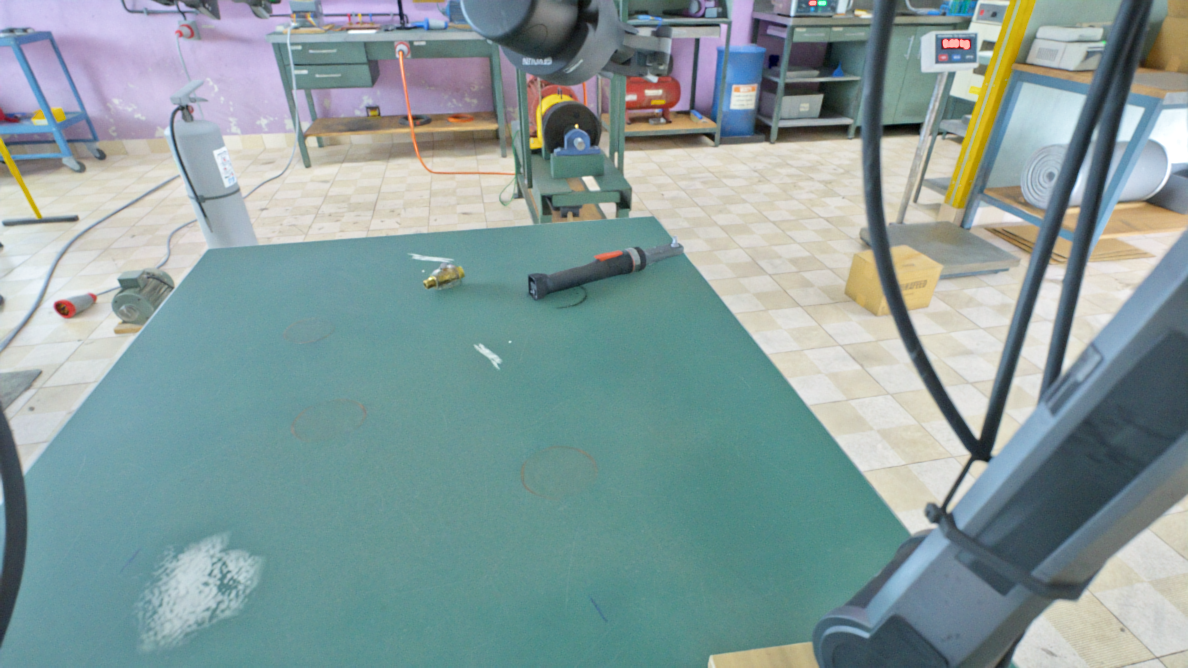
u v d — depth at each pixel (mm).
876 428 1835
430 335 754
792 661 393
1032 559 200
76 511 513
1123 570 1413
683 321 787
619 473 554
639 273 906
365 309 809
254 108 4311
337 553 478
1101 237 2576
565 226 1062
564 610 438
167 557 474
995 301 2523
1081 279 234
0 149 2970
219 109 4269
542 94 2882
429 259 943
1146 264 2839
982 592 217
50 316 2375
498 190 3686
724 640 419
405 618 432
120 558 473
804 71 4491
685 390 661
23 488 224
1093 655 1239
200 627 425
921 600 229
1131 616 1314
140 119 4201
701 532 498
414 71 4399
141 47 3984
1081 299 2542
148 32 3949
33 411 1881
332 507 518
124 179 3825
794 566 470
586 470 557
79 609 436
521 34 357
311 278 886
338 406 634
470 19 362
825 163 4212
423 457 570
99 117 4144
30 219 3160
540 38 372
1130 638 1271
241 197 2679
